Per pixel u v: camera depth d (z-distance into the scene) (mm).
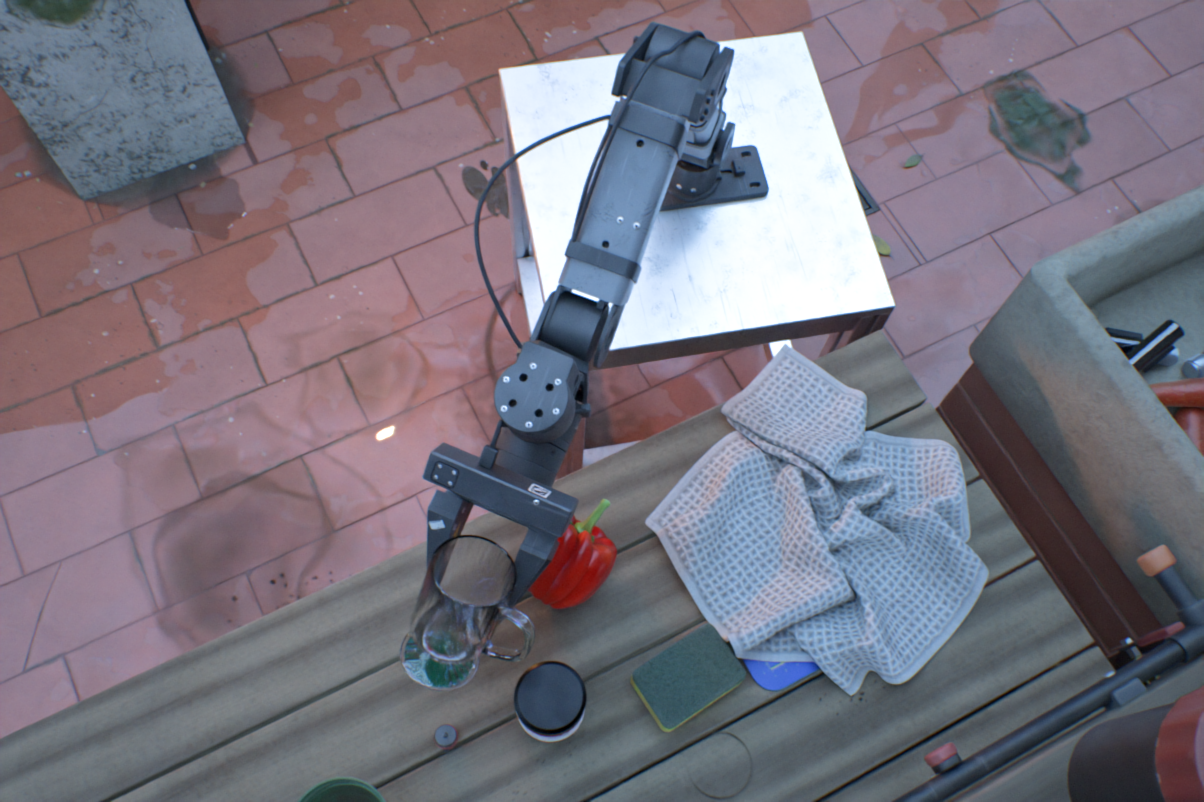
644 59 938
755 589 1074
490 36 2120
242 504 1721
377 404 1799
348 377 1817
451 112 2044
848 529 1061
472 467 857
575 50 2114
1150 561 789
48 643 1623
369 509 1725
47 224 1912
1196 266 1448
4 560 1670
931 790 719
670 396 1825
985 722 1040
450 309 1877
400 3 2145
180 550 1687
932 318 1905
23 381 1791
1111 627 1402
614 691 1038
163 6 1667
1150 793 432
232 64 2069
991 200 2011
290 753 1005
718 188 1324
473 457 877
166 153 1930
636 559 1092
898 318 1903
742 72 1410
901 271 1941
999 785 710
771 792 1007
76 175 1874
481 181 1983
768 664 1051
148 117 1842
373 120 2030
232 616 1649
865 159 2037
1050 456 1347
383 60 2086
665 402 1821
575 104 1379
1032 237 1981
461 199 1967
